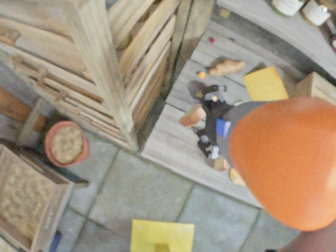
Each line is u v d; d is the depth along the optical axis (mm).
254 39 855
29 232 928
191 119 451
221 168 670
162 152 756
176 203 1543
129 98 769
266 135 178
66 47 332
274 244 1535
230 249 1498
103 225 1447
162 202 1535
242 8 436
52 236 1009
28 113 1194
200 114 454
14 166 999
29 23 385
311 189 129
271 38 795
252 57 885
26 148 1294
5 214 923
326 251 161
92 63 312
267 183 168
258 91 831
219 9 784
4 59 654
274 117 178
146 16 599
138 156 1592
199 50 861
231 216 1560
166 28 767
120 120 652
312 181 128
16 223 924
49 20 390
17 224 924
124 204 1501
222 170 694
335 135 123
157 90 1333
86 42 250
